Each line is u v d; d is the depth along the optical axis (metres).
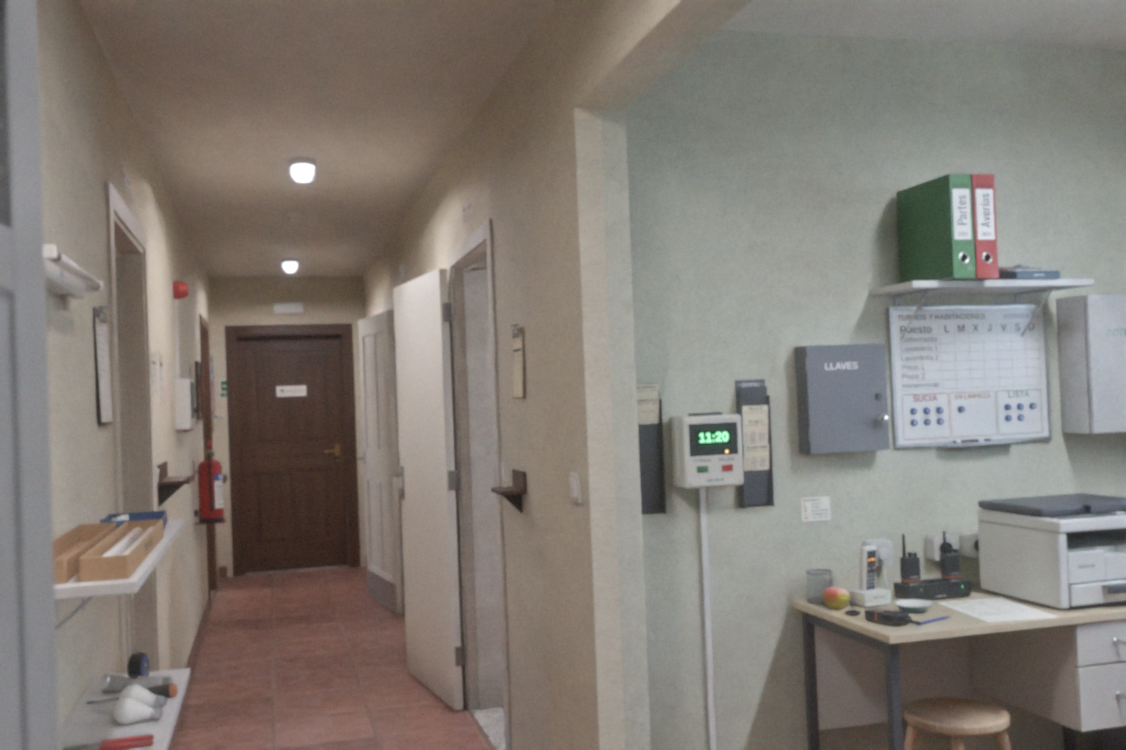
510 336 3.829
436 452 5.049
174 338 5.616
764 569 3.395
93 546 2.130
